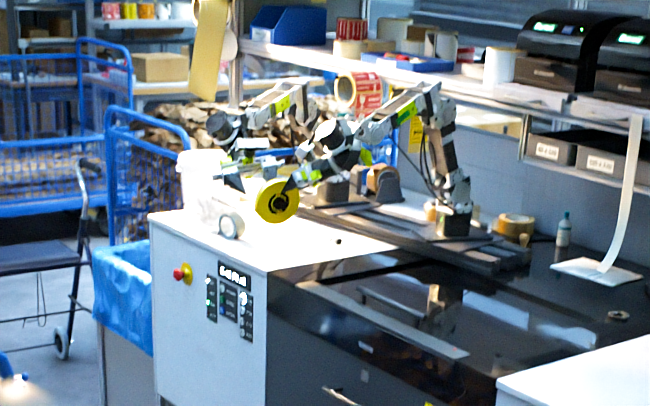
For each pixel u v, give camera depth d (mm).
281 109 2951
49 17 9391
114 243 4760
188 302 3193
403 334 2416
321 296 2634
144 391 3707
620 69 2669
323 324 2652
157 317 3379
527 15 8274
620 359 2340
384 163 3882
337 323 2604
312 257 2935
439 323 2531
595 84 2636
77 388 4463
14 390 617
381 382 2522
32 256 4133
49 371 4612
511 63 2904
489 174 3430
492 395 2222
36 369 4625
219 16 3639
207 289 3079
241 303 2946
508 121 7967
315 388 2753
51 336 4992
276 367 2881
